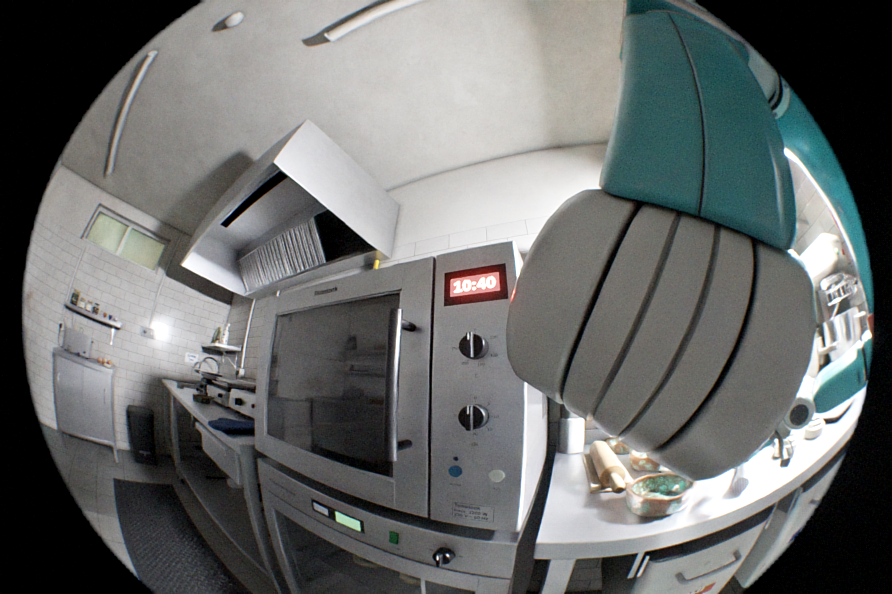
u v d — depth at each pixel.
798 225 0.317
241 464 0.562
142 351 1.308
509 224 1.220
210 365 2.066
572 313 0.052
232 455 0.576
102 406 0.599
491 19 0.471
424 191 1.549
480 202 1.337
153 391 1.343
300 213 1.540
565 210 0.057
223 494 0.905
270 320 0.682
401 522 0.357
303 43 0.496
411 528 0.343
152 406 1.283
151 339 1.430
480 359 0.396
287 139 0.820
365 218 1.271
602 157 1.114
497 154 1.374
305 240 1.557
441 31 0.557
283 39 0.424
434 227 1.407
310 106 0.922
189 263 1.476
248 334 1.985
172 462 1.169
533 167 1.274
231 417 0.884
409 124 1.151
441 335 0.435
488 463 0.338
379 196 1.398
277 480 0.502
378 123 1.126
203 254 1.605
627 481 0.348
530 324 0.060
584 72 0.689
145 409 1.124
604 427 0.055
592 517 0.273
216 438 0.622
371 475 0.406
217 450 0.634
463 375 0.399
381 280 0.530
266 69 0.578
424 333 0.450
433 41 0.618
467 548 0.296
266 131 1.011
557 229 0.056
